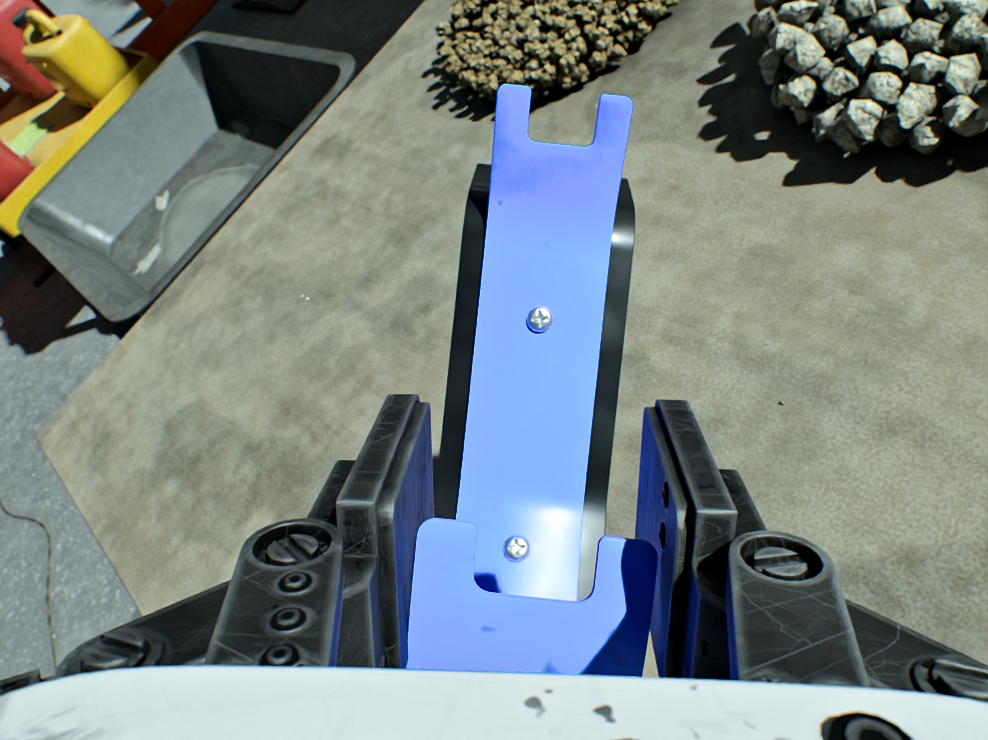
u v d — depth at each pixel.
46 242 1.428
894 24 0.415
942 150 0.397
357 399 0.507
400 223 0.590
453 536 0.116
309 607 0.086
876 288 0.373
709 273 0.425
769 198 0.433
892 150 0.411
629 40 0.559
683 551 0.104
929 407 0.331
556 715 0.061
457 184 0.582
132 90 2.207
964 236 0.366
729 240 0.431
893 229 0.386
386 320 0.536
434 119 0.648
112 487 0.584
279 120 1.594
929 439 0.324
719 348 0.396
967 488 0.308
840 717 0.061
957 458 0.315
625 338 0.429
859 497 0.325
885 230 0.387
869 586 0.305
